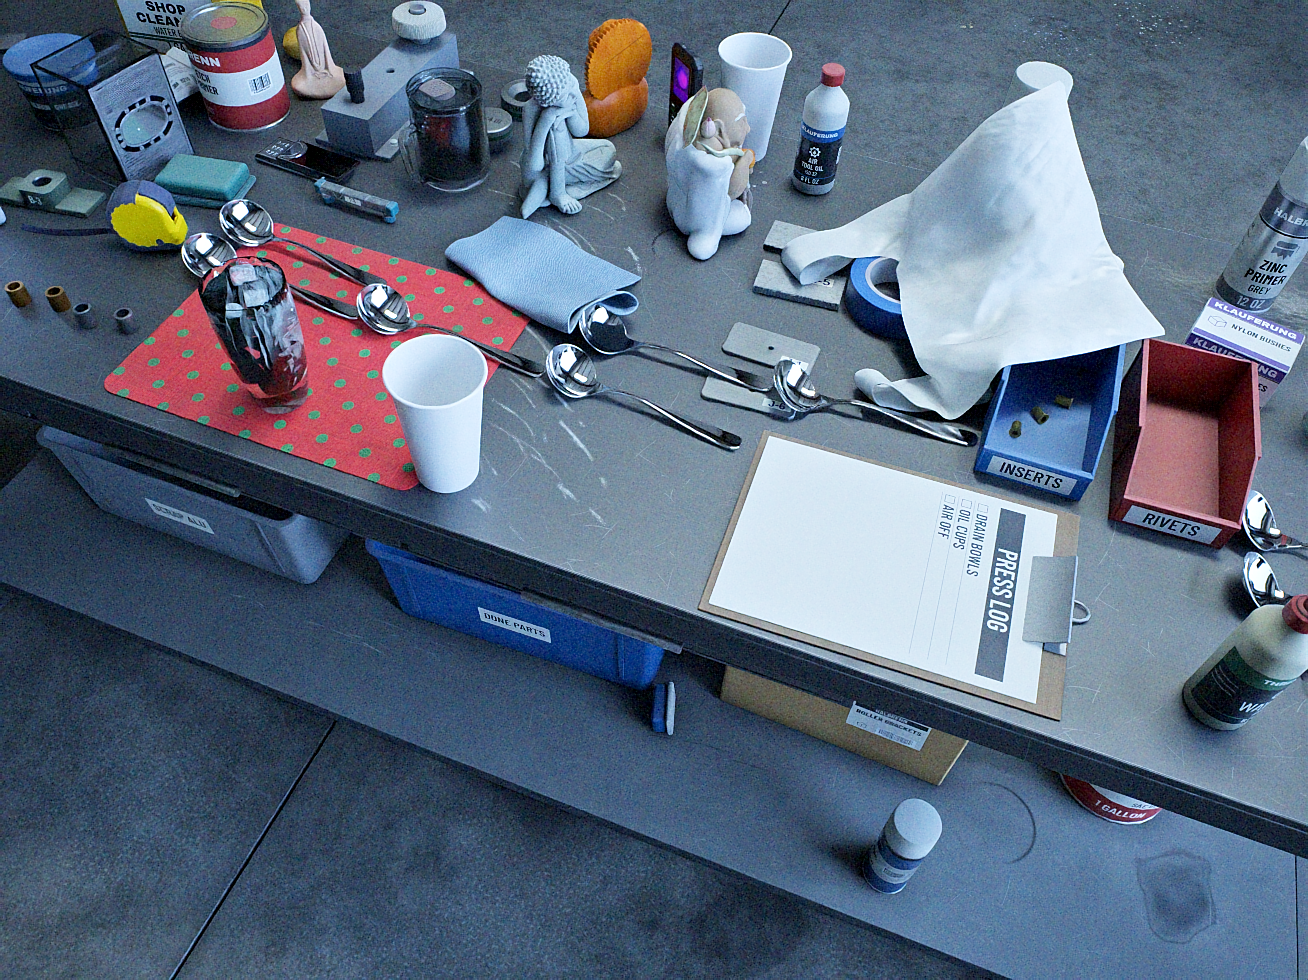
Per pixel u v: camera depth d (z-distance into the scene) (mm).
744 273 1188
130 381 1045
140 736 1756
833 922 1603
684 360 1095
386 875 1624
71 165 1275
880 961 1569
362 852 1646
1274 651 756
